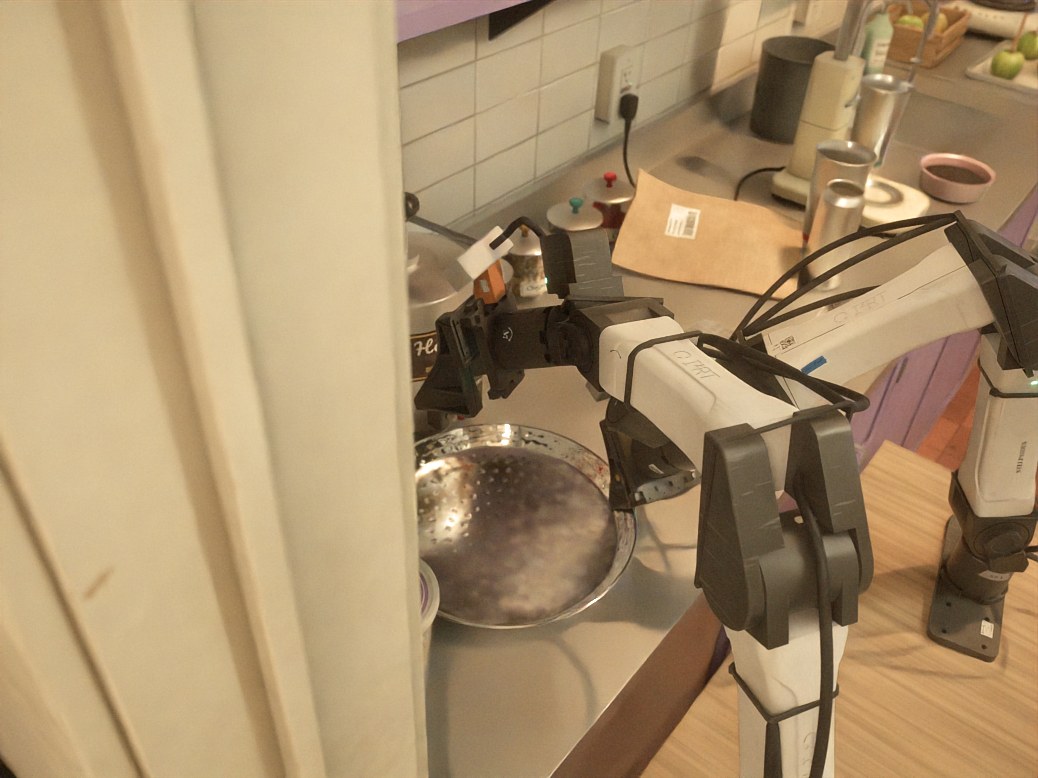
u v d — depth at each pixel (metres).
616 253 1.453
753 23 1.923
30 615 0.244
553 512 1.037
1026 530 0.911
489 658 0.883
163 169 0.200
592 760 0.998
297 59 0.229
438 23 0.809
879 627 0.968
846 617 0.557
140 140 0.199
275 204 0.244
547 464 1.098
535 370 1.244
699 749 0.849
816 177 1.461
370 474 0.336
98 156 0.198
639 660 0.889
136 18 0.180
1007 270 0.713
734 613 0.548
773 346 0.824
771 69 1.811
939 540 1.070
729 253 1.437
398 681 0.431
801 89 1.801
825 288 1.428
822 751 0.535
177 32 0.188
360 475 0.332
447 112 1.268
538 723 0.831
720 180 1.735
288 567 0.301
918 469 1.165
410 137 1.230
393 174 0.283
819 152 1.440
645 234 1.468
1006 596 1.009
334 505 0.327
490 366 0.832
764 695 0.573
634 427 0.846
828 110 1.586
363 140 0.260
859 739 0.865
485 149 1.373
